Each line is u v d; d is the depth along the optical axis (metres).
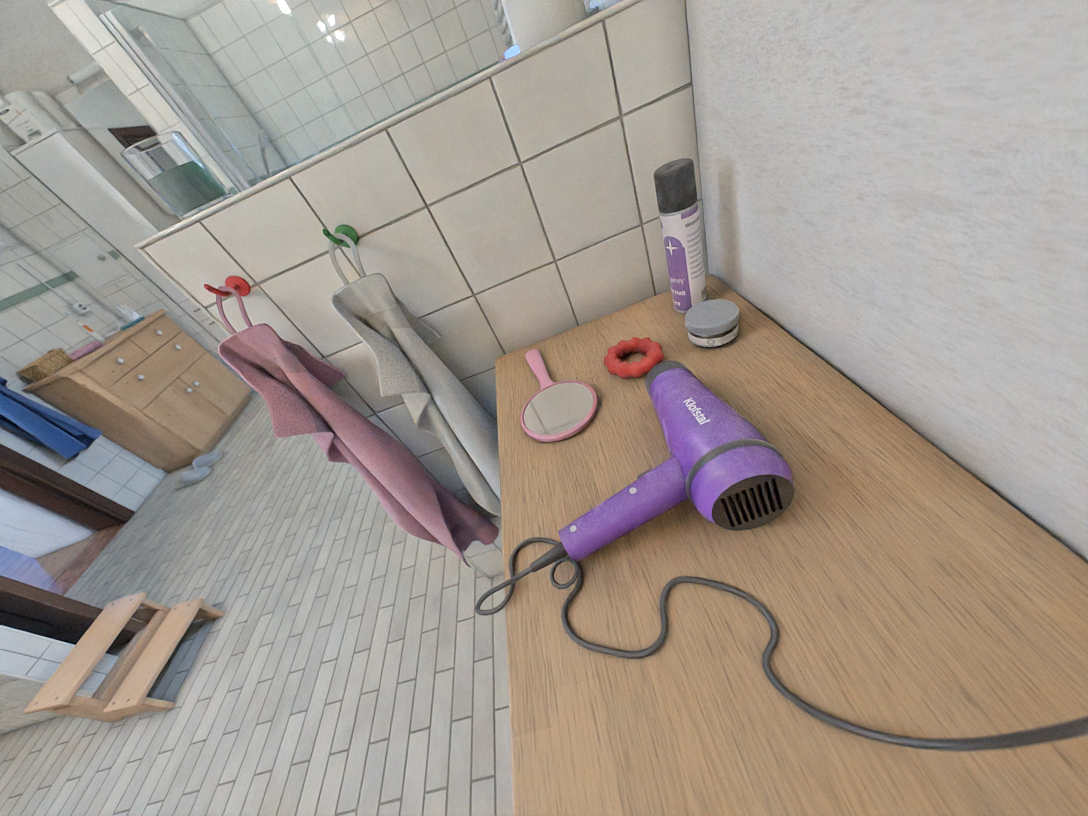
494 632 1.148
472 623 1.191
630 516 0.346
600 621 0.331
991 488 0.308
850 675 0.255
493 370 0.768
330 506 1.856
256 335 0.590
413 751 1.004
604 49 0.487
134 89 1.827
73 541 2.514
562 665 0.317
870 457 0.350
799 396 0.423
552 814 0.257
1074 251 0.210
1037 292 0.232
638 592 0.337
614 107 0.526
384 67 2.428
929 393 0.332
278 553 1.745
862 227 0.336
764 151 0.426
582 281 0.674
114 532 2.423
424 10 2.296
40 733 1.488
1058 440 0.250
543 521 0.424
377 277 0.558
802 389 0.428
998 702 0.226
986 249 0.250
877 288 0.344
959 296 0.277
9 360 2.241
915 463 0.333
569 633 0.328
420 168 0.542
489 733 0.973
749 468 0.295
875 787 0.220
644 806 0.245
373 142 0.517
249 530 1.948
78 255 2.574
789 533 0.328
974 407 0.297
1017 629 0.244
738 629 0.293
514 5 0.581
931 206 0.274
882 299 0.343
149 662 1.376
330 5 2.239
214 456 2.633
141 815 1.136
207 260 0.582
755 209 0.482
